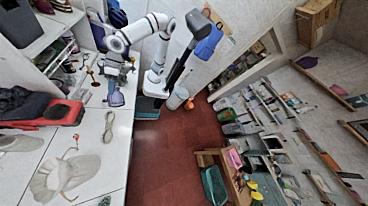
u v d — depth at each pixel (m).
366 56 1.171
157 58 0.694
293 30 1.189
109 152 0.499
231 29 1.049
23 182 0.326
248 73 2.051
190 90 2.164
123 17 0.670
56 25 0.404
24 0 0.275
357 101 1.109
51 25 0.391
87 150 0.459
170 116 1.926
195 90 2.207
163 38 0.546
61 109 0.373
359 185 1.126
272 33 1.248
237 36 1.139
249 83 2.373
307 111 1.530
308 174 1.495
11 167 0.328
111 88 0.377
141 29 0.380
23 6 0.275
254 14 0.946
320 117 1.456
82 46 0.715
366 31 0.984
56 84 0.474
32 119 0.328
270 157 1.777
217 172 1.592
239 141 2.166
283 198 1.430
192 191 1.388
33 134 0.395
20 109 0.308
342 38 1.283
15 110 0.301
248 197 1.034
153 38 0.994
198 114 2.462
